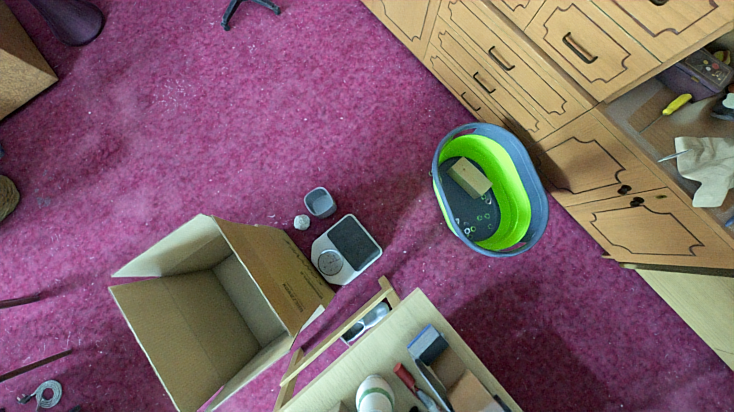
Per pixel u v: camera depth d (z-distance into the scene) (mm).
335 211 1213
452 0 889
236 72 1332
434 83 1311
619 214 924
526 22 760
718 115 716
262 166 1251
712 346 981
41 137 1287
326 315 1141
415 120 1281
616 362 1099
